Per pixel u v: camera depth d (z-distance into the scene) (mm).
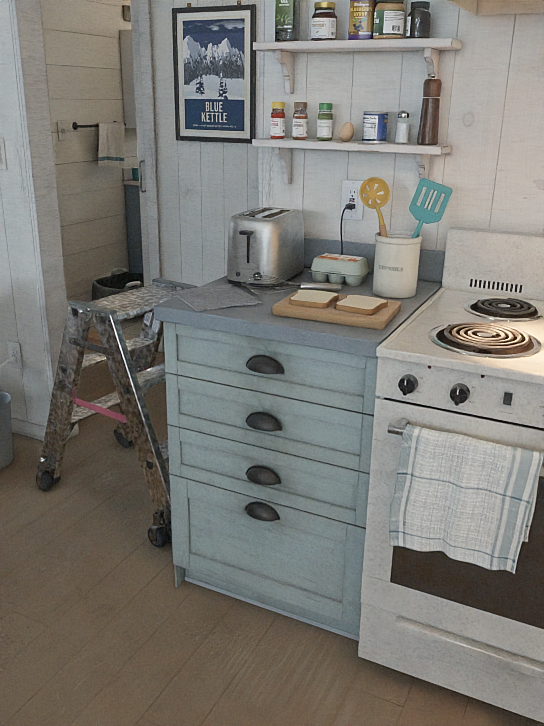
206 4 3381
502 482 1421
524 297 1908
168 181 3781
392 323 1671
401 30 1835
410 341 1561
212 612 2058
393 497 1539
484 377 1440
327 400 1690
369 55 1962
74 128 4601
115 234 5176
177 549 2076
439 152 1842
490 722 1707
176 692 1780
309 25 2011
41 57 2579
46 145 2673
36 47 2550
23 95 2539
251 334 1684
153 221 3884
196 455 1941
